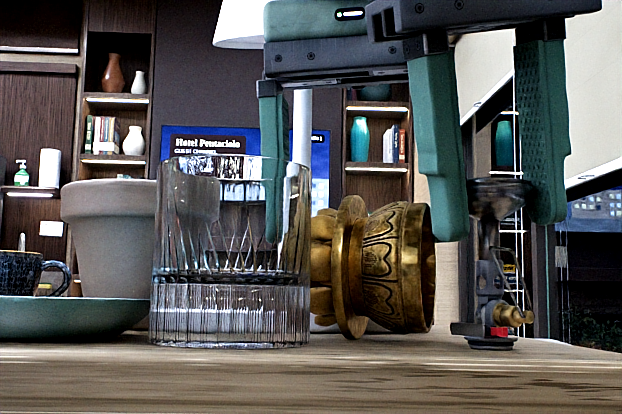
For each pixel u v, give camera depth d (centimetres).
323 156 386.9
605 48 180.1
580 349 38.1
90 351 29.9
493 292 36.3
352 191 420.2
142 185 45.3
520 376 30.0
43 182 396.5
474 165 338.3
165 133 385.1
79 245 47.5
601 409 30.0
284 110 44.5
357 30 42.2
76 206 46.1
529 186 36.3
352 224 41.8
